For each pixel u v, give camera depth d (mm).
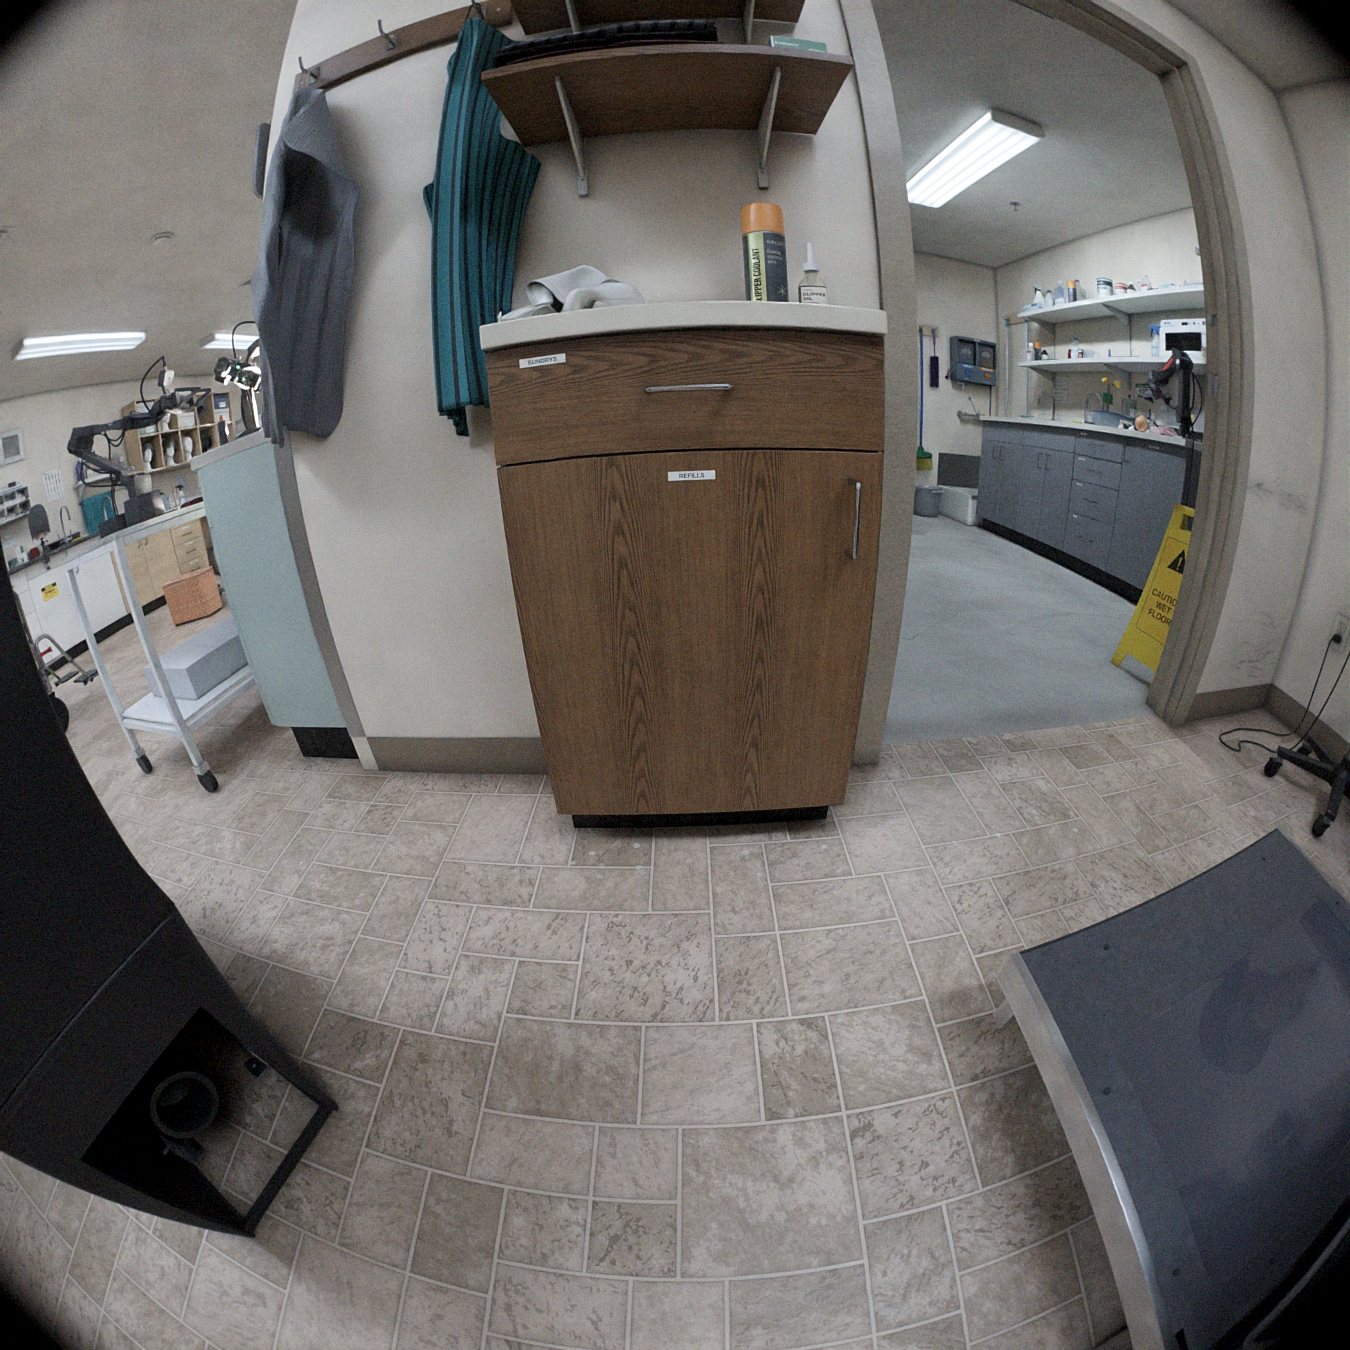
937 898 743
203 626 2472
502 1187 377
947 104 1109
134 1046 201
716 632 702
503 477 610
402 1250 273
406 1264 257
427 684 1034
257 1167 307
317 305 663
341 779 1109
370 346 722
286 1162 321
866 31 395
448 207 541
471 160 513
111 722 1370
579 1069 536
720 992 641
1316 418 574
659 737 781
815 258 661
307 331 675
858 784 1036
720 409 571
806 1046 550
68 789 203
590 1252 310
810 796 831
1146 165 892
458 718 1071
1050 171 1353
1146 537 1796
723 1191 381
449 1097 480
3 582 144
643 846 921
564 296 585
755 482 611
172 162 688
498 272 637
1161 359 1559
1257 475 712
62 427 2021
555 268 678
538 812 1013
